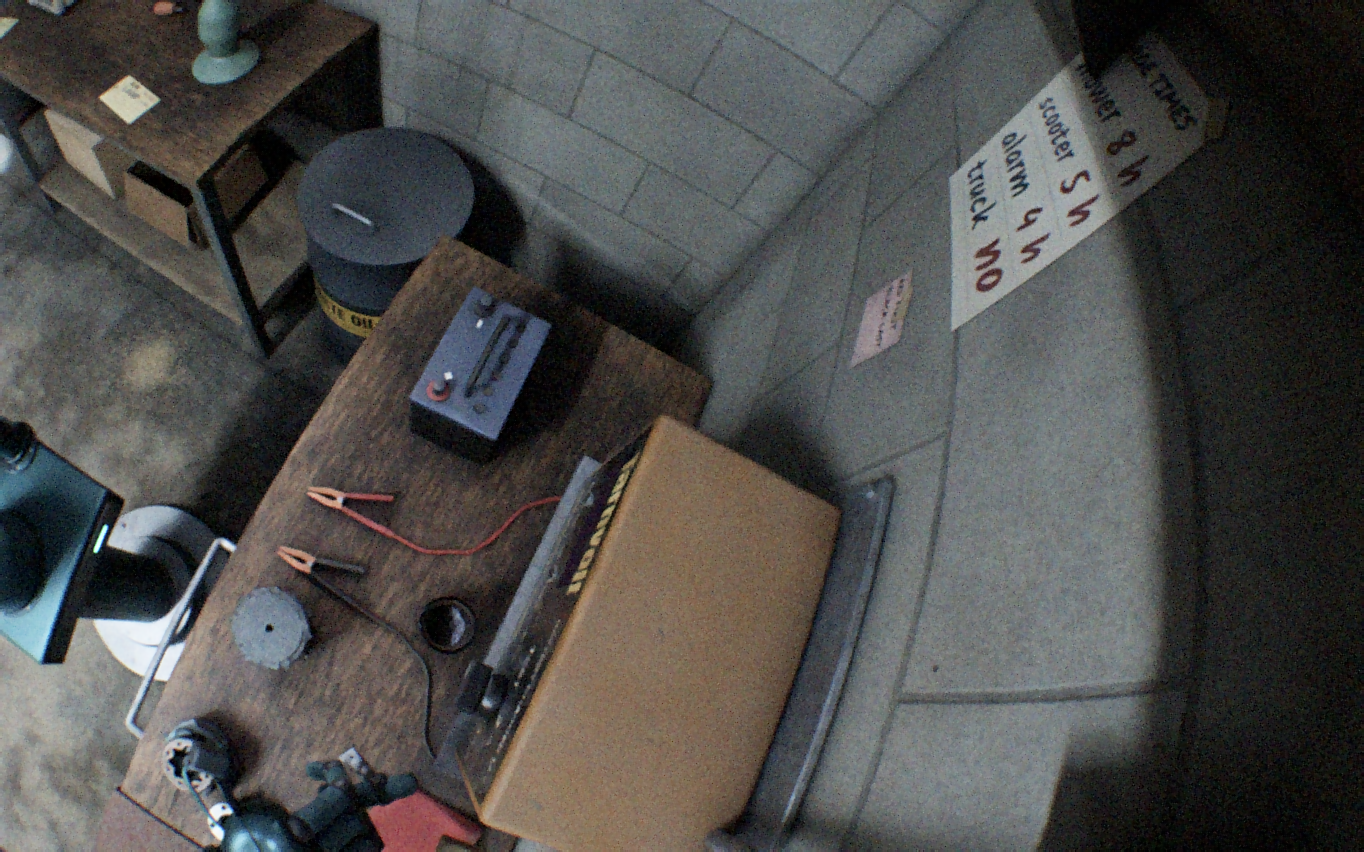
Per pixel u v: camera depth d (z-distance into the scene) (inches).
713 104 42.85
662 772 13.82
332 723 28.17
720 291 58.94
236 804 11.10
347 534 32.62
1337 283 5.00
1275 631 4.59
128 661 45.40
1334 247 5.11
